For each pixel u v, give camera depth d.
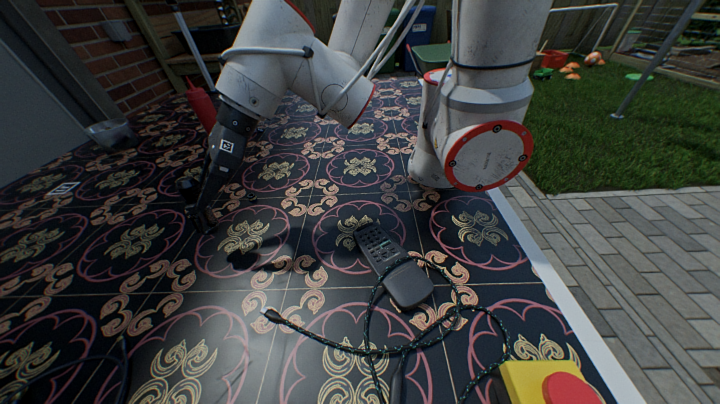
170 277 0.397
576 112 2.481
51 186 0.639
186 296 0.369
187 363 0.300
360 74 0.307
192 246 0.445
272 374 0.285
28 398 0.284
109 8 1.206
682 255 1.192
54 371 0.297
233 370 0.291
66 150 1.117
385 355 0.291
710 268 1.132
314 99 0.332
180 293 0.374
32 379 0.287
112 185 0.623
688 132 2.001
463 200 0.488
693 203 1.441
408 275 0.347
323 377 0.279
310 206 0.507
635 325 0.974
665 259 1.182
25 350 0.326
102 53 1.164
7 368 0.310
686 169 1.682
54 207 0.567
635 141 1.994
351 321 0.324
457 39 0.281
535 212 1.474
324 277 0.377
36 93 1.026
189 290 0.377
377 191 0.529
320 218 0.478
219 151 0.301
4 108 0.934
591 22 3.966
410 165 0.554
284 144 0.731
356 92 0.328
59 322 0.352
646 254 1.210
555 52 3.687
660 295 1.057
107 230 0.494
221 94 0.302
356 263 0.393
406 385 0.268
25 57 0.989
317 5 3.882
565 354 0.280
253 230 0.465
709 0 3.791
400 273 0.350
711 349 0.903
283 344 0.308
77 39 1.065
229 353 0.305
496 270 0.366
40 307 0.373
